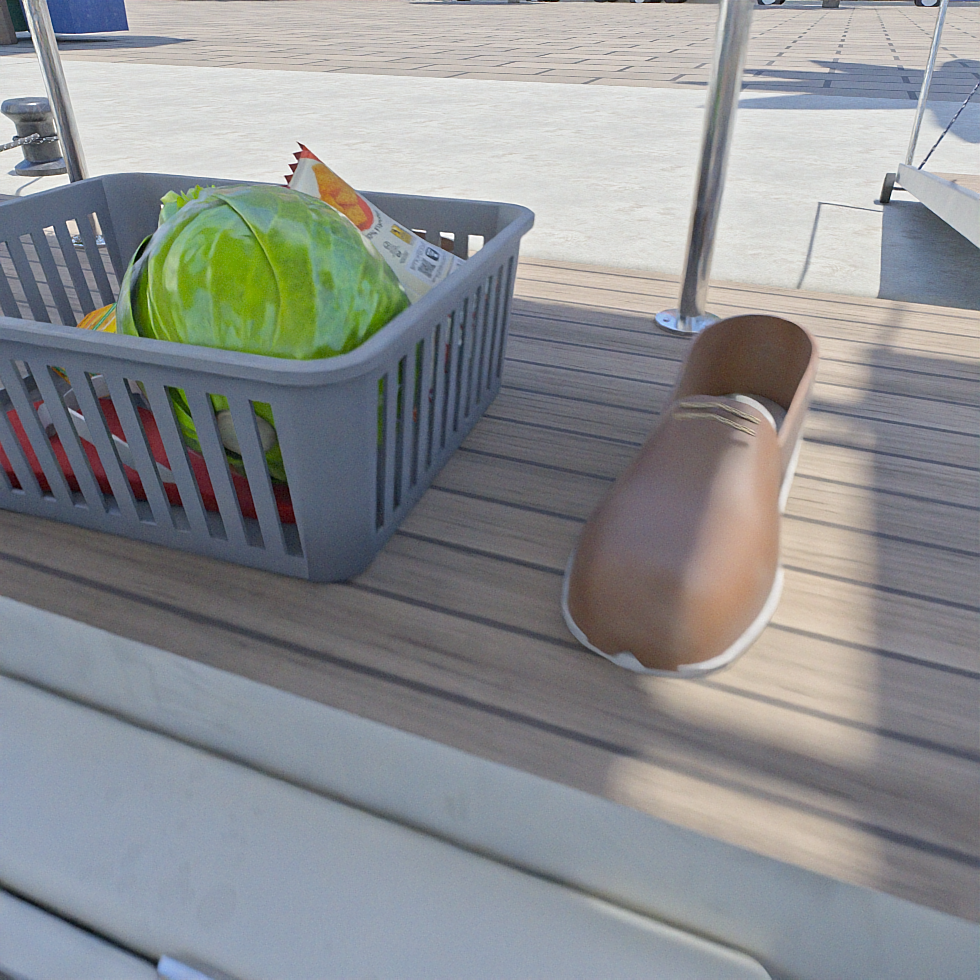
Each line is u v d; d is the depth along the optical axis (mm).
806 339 502
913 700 343
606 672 356
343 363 323
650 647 347
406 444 420
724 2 578
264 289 347
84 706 410
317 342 354
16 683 419
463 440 532
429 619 385
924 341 684
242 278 345
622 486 413
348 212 490
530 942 306
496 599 398
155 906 317
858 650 368
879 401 586
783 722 332
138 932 312
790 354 525
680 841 296
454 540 439
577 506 468
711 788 305
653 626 343
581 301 767
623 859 314
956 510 466
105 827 347
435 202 564
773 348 535
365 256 381
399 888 324
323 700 342
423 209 569
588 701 342
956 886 272
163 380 354
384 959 301
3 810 354
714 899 305
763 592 370
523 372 628
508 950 303
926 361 648
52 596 399
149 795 361
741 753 319
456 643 371
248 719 368
